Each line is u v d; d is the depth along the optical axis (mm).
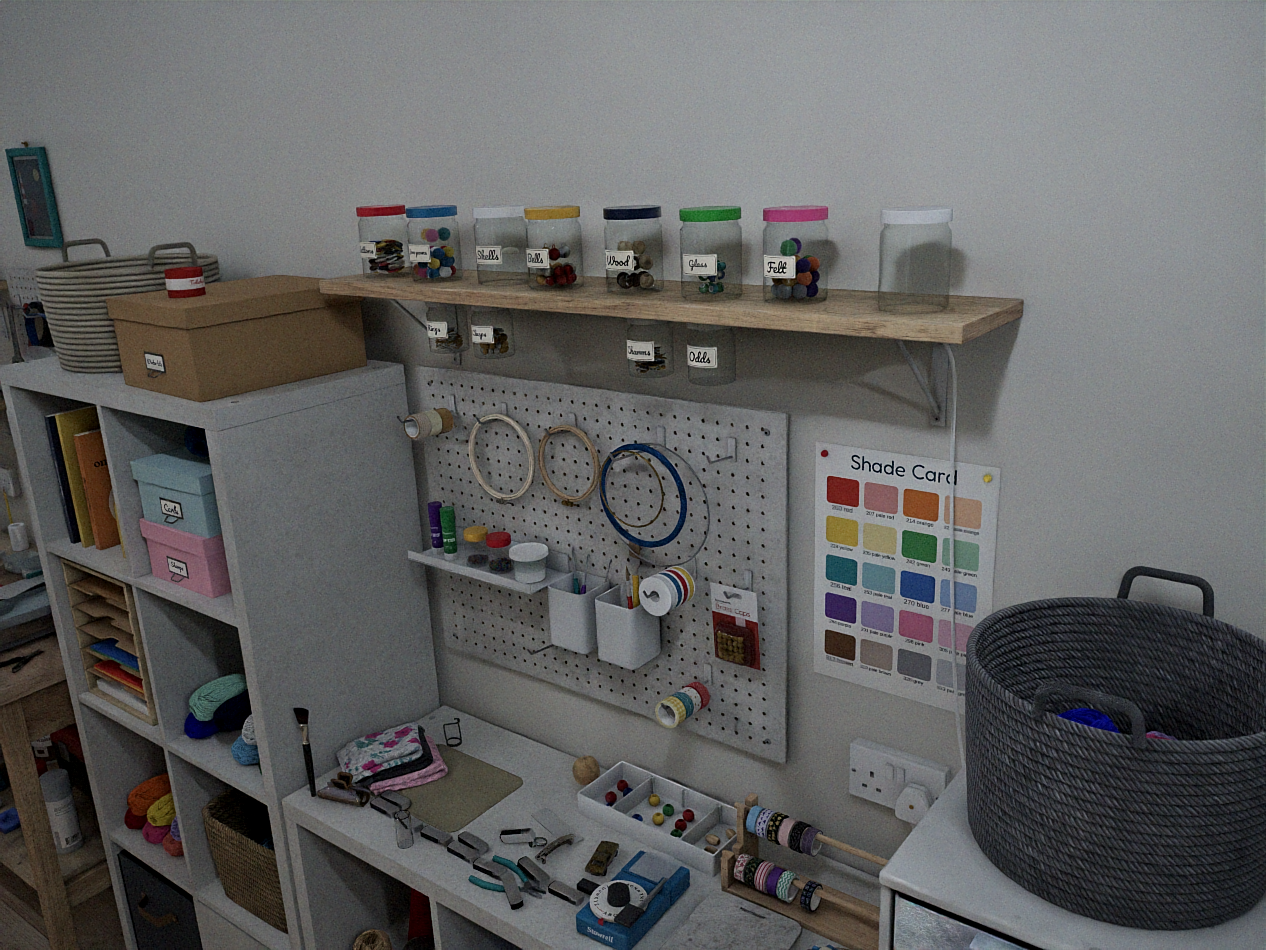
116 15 2263
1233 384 1166
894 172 1333
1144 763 953
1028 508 1342
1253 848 991
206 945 2242
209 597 1901
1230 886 1003
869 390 1432
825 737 1630
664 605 1585
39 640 2483
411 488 2027
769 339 1505
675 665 1743
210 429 1692
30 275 2756
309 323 1855
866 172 1355
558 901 1592
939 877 1096
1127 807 971
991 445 1350
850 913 1528
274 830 1918
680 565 1681
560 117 1625
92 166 2481
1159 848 977
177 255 2228
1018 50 1209
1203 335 1172
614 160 1585
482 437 1880
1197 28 1100
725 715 1706
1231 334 1155
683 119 1496
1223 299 1151
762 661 1632
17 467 3187
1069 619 1238
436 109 1776
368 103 1870
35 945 2631
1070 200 1218
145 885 2378
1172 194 1154
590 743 1959
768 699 1644
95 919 2713
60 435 2103
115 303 1820
